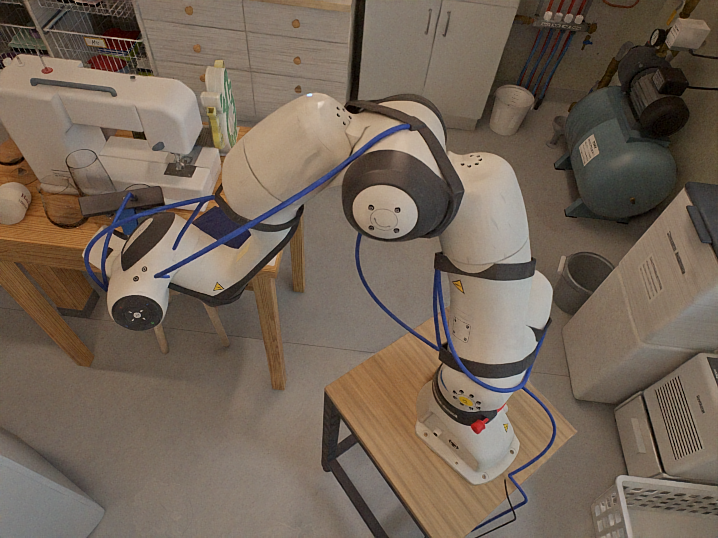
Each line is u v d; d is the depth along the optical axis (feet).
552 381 5.818
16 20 8.659
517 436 3.185
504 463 3.045
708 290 3.727
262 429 5.224
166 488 4.808
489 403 2.111
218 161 3.943
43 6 6.887
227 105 3.946
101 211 2.488
